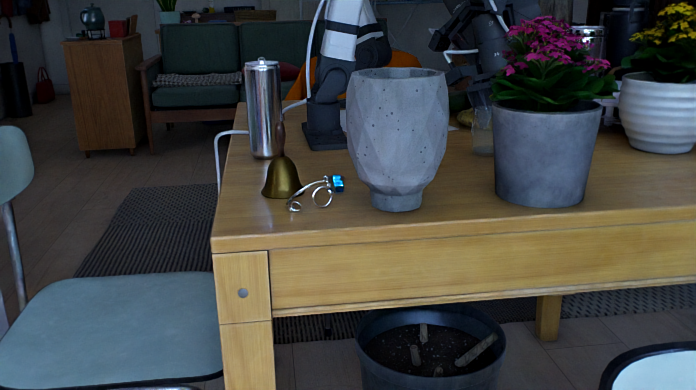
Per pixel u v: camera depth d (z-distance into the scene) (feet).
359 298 2.507
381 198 2.542
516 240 2.518
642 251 2.615
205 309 3.753
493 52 3.716
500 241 2.510
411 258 2.481
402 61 6.738
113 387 3.009
